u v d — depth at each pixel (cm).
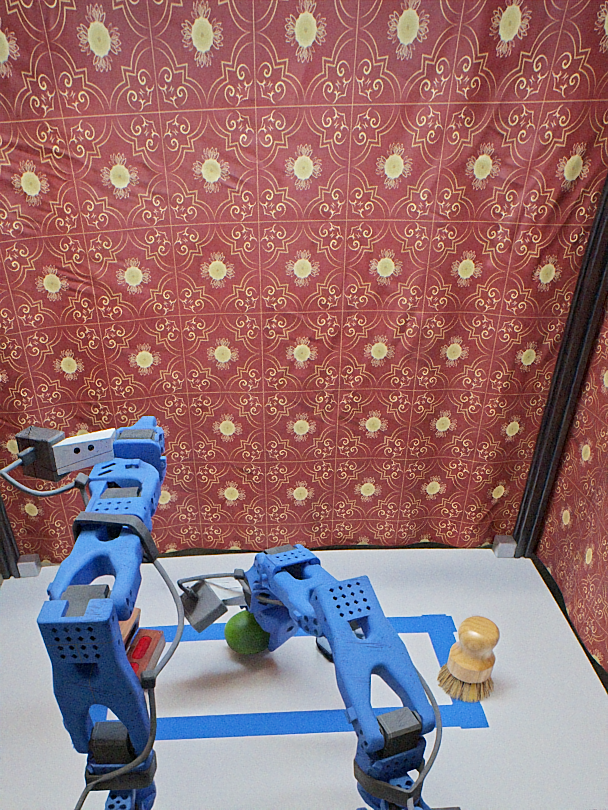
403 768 51.0
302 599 54.9
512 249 63.8
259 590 64.9
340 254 64.7
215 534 94.6
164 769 67.9
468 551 95.0
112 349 72.2
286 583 57.7
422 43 51.2
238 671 77.8
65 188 58.7
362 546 127.2
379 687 75.3
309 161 57.4
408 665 49.3
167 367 75.1
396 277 66.8
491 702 73.2
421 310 69.3
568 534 84.0
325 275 66.4
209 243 63.8
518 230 62.3
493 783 65.3
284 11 49.3
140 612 78.2
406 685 48.9
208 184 59.3
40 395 76.0
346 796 64.9
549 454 80.8
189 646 81.3
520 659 78.1
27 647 82.5
